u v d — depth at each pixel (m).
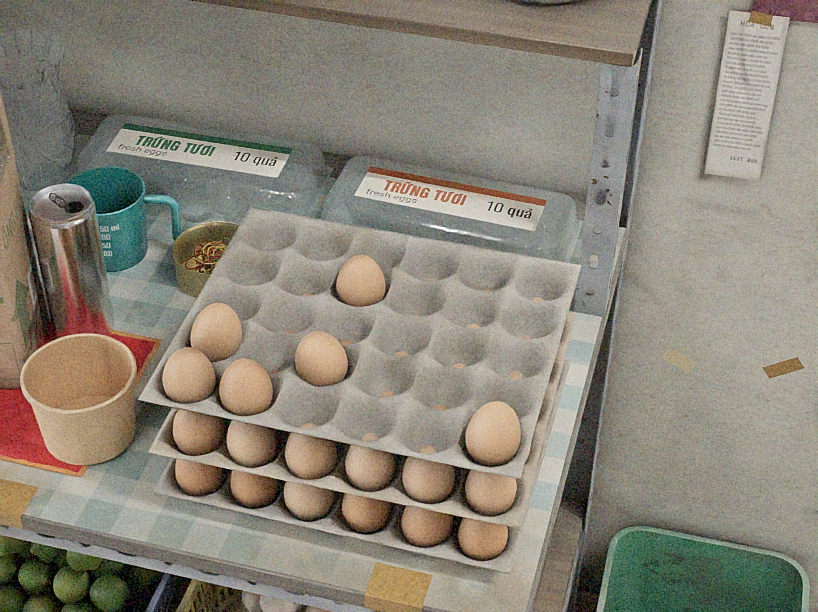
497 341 1.197
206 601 1.695
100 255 1.324
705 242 1.572
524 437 1.114
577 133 1.525
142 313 1.418
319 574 1.183
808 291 1.578
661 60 1.443
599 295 1.404
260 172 1.477
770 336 1.632
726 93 1.441
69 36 1.621
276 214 1.318
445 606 1.160
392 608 1.169
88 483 1.253
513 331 1.233
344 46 1.532
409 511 1.175
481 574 1.184
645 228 1.581
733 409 1.718
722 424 1.738
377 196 1.448
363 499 1.178
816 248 1.539
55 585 1.675
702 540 1.854
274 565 1.189
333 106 1.586
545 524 1.224
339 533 1.183
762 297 1.599
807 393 1.672
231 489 1.215
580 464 1.848
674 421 1.756
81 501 1.238
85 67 1.644
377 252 1.301
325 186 1.575
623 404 1.760
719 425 1.740
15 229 1.263
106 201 1.489
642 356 1.702
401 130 1.583
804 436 1.716
